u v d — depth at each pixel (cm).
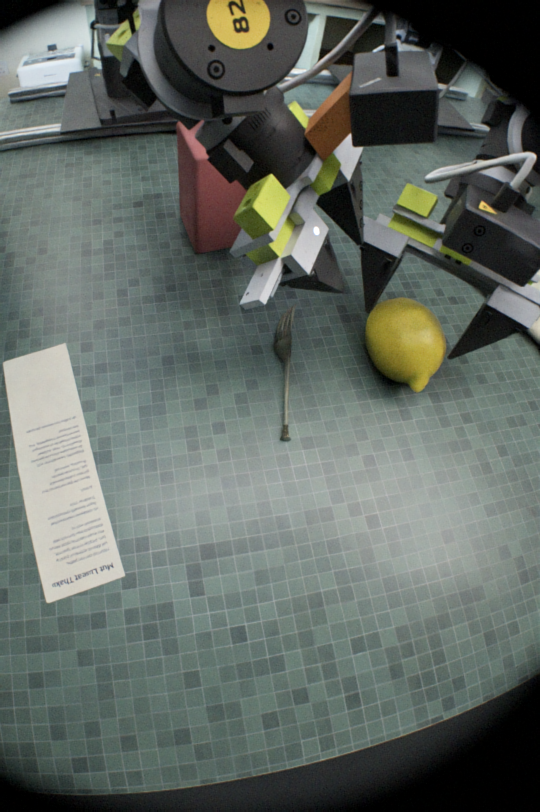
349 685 28.1
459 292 45.6
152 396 37.9
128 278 44.0
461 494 35.0
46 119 58.4
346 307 43.6
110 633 29.2
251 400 38.2
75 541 32.0
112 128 53.6
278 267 24.5
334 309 43.4
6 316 41.3
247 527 33.1
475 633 29.8
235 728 26.7
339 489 34.8
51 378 38.2
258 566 31.8
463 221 22.7
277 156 22.6
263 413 37.6
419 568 32.1
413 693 27.8
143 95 20.6
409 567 32.1
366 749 25.7
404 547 32.8
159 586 30.9
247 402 38.1
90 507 33.2
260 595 30.9
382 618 30.3
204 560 31.9
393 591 31.3
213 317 42.2
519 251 22.1
